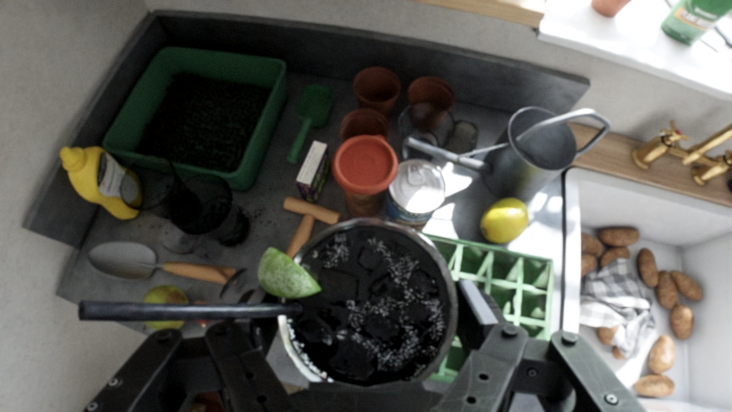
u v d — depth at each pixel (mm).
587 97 622
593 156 658
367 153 474
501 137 554
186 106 686
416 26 577
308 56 678
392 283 128
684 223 694
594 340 729
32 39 414
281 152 647
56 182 485
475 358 83
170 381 92
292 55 684
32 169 464
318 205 583
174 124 668
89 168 461
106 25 548
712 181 642
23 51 405
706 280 704
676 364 696
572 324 534
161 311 77
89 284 534
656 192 639
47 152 488
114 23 566
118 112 600
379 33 604
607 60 527
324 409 73
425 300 127
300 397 77
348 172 462
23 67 412
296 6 587
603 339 679
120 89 591
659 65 479
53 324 539
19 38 395
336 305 127
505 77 610
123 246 553
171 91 684
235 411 68
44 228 473
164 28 668
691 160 588
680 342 718
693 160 585
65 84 495
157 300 461
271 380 75
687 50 501
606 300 703
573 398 93
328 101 693
